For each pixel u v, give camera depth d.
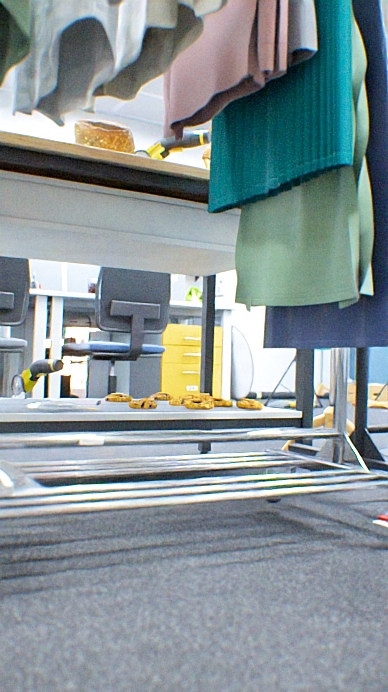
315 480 1.278
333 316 1.421
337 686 0.701
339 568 1.129
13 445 1.136
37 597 0.945
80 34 1.214
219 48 1.299
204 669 0.734
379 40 1.345
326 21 1.248
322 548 1.255
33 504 1.010
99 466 1.369
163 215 1.884
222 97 1.362
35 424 1.585
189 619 0.882
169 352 3.921
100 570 1.081
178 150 1.889
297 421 1.966
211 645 0.800
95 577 1.045
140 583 1.023
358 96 1.311
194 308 4.123
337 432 1.487
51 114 1.398
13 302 3.238
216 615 0.899
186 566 1.119
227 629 0.851
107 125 1.725
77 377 9.343
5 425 1.550
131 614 0.893
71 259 2.213
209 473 2.108
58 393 3.594
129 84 1.426
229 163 1.540
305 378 1.973
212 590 1.001
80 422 1.640
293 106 1.324
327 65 1.234
